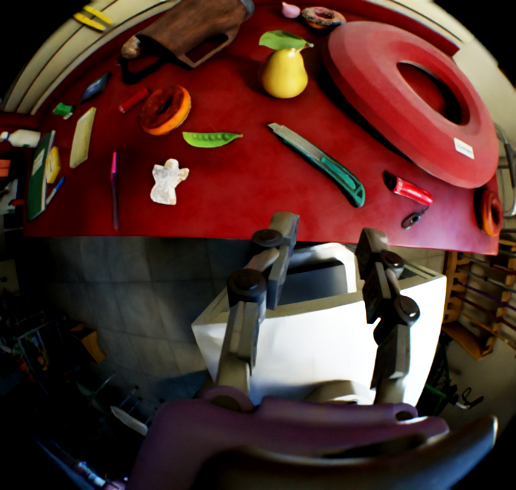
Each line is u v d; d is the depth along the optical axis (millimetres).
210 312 399
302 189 253
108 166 283
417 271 339
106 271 1330
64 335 1681
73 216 312
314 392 325
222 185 264
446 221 227
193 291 1240
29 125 254
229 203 267
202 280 1220
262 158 253
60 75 175
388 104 160
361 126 227
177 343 1329
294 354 325
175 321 1297
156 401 1528
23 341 949
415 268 370
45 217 335
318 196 252
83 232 312
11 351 646
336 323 308
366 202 244
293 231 92
